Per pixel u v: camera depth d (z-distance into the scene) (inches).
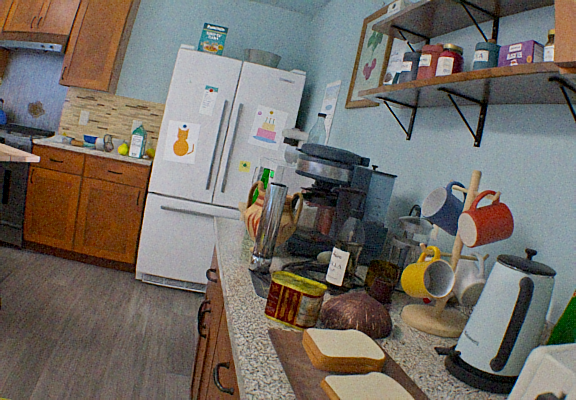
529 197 35.74
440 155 52.82
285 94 118.66
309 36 146.46
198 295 124.31
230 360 31.99
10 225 113.22
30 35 114.72
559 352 13.40
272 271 42.93
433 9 47.68
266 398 20.30
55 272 110.24
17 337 70.70
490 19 44.55
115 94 137.88
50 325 81.35
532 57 29.91
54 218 117.16
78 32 119.95
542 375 12.91
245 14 142.16
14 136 109.20
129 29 131.19
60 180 115.68
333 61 110.03
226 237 52.61
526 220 35.61
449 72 42.40
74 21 119.70
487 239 31.73
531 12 37.15
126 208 121.30
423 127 58.37
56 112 134.19
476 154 45.29
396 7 58.55
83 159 116.26
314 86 124.88
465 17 46.83
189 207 118.34
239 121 115.45
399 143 64.91
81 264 122.55
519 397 13.77
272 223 40.25
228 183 119.45
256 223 46.64
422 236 53.45
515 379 24.09
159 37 137.73
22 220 114.09
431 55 47.21
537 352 13.89
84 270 118.69
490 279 26.77
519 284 23.97
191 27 139.34
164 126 113.62
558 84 26.68
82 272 116.74
